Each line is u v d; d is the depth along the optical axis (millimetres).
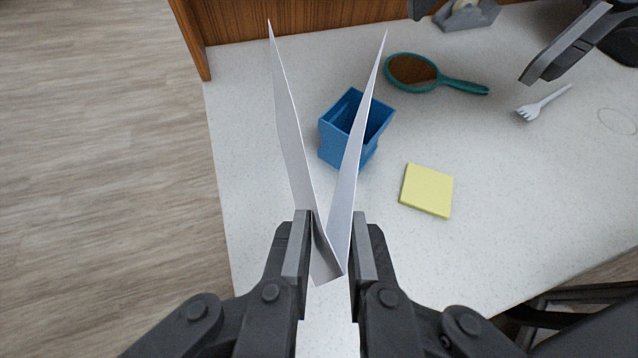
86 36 1689
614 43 625
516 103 511
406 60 546
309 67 531
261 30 559
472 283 327
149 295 933
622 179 428
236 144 418
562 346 354
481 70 560
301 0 533
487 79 545
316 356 278
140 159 1228
